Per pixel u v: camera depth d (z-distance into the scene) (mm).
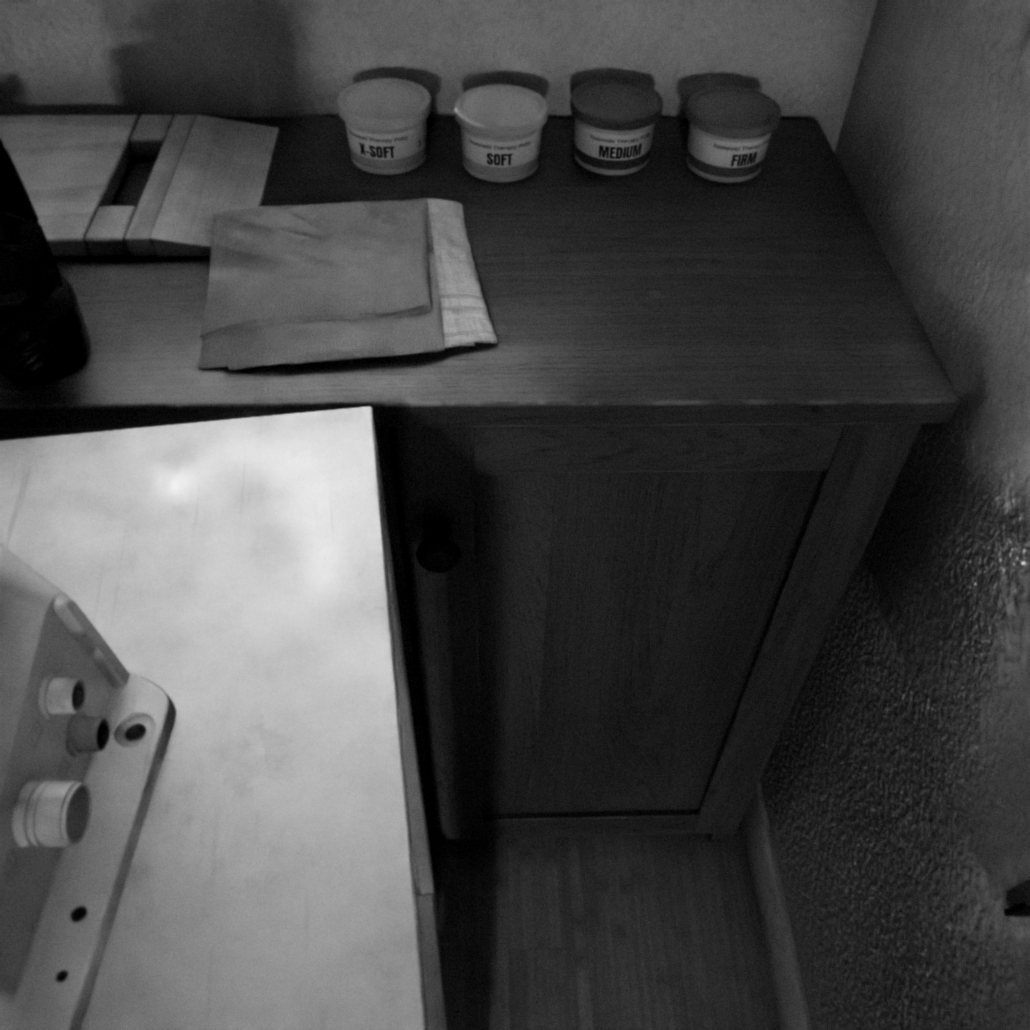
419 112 781
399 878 383
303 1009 351
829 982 976
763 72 877
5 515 507
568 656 887
